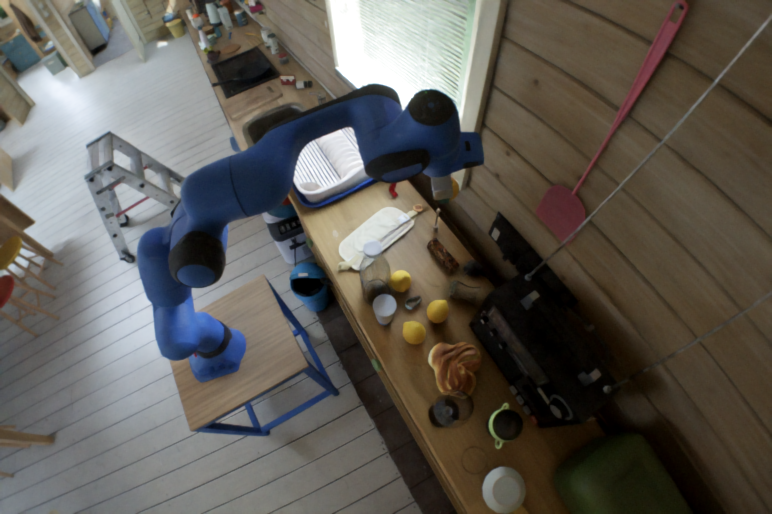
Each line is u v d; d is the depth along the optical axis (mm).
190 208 500
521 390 745
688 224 411
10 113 3717
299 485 1463
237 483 1483
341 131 1323
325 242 1077
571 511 609
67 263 2348
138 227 2440
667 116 375
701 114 329
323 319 1899
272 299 1165
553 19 463
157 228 597
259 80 1906
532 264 800
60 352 1938
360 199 1154
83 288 2197
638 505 485
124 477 1511
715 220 367
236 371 1043
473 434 748
